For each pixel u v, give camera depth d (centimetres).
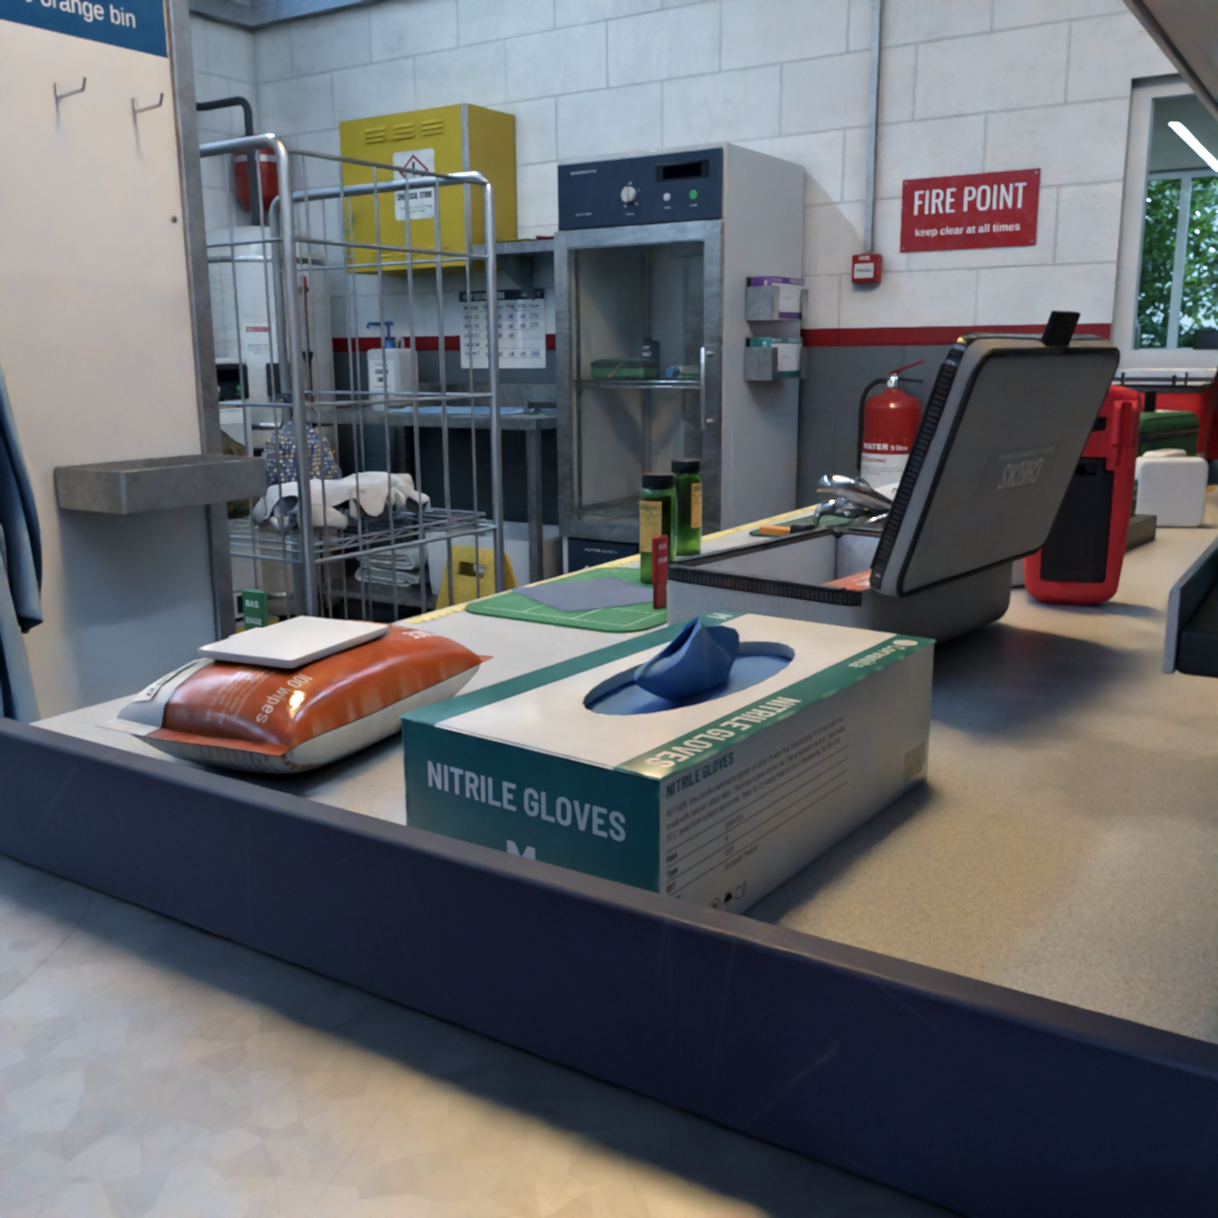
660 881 40.6
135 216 208.2
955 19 359.1
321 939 35.1
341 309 514.1
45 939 37.9
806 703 48.0
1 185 187.8
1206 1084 22.1
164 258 213.9
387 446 244.3
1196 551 125.5
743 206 358.6
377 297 501.9
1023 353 71.1
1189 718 69.2
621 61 421.2
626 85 421.8
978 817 54.9
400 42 471.3
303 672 60.2
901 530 71.7
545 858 43.5
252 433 475.3
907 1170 25.8
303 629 66.1
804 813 48.8
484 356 477.0
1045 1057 23.7
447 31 458.4
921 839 52.5
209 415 224.4
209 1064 31.1
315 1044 32.0
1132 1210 23.3
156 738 58.3
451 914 32.0
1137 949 42.7
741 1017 27.5
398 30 470.7
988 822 54.3
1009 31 351.7
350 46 485.1
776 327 386.8
